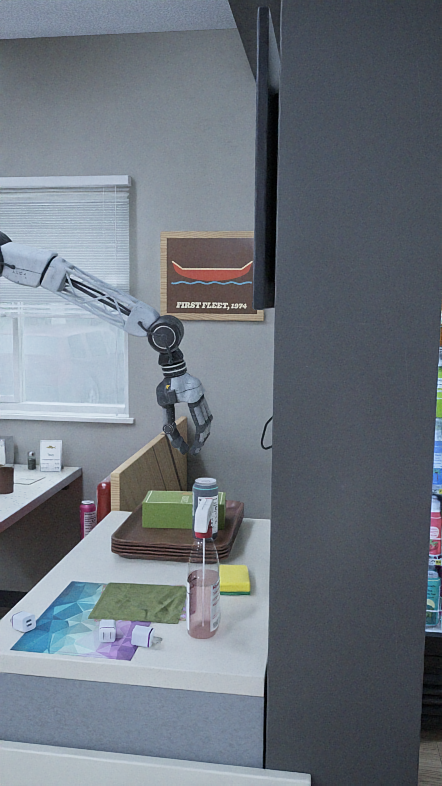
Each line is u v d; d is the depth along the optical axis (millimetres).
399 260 1118
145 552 1774
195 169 3238
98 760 1277
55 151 3325
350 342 1145
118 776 1272
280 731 1247
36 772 1295
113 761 1273
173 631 1417
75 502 3529
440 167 1092
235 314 3270
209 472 3405
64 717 1319
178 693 1278
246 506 3399
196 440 1740
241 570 1662
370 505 1173
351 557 1189
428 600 2614
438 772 2412
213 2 2865
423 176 1097
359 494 1173
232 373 3329
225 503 2021
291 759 1250
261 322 3279
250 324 3288
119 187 3301
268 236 1455
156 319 1683
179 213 3274
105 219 3279
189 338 3339
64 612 1493
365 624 1199
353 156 1109
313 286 1143
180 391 1707
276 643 1228
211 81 3179
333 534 1188
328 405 1163
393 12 1074
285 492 1192
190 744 1287
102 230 3282
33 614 1415
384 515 1172
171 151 3244
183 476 3315
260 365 3304
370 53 1087
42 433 3510
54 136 3317
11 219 3329
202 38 3162
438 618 2636
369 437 1159
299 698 1234
